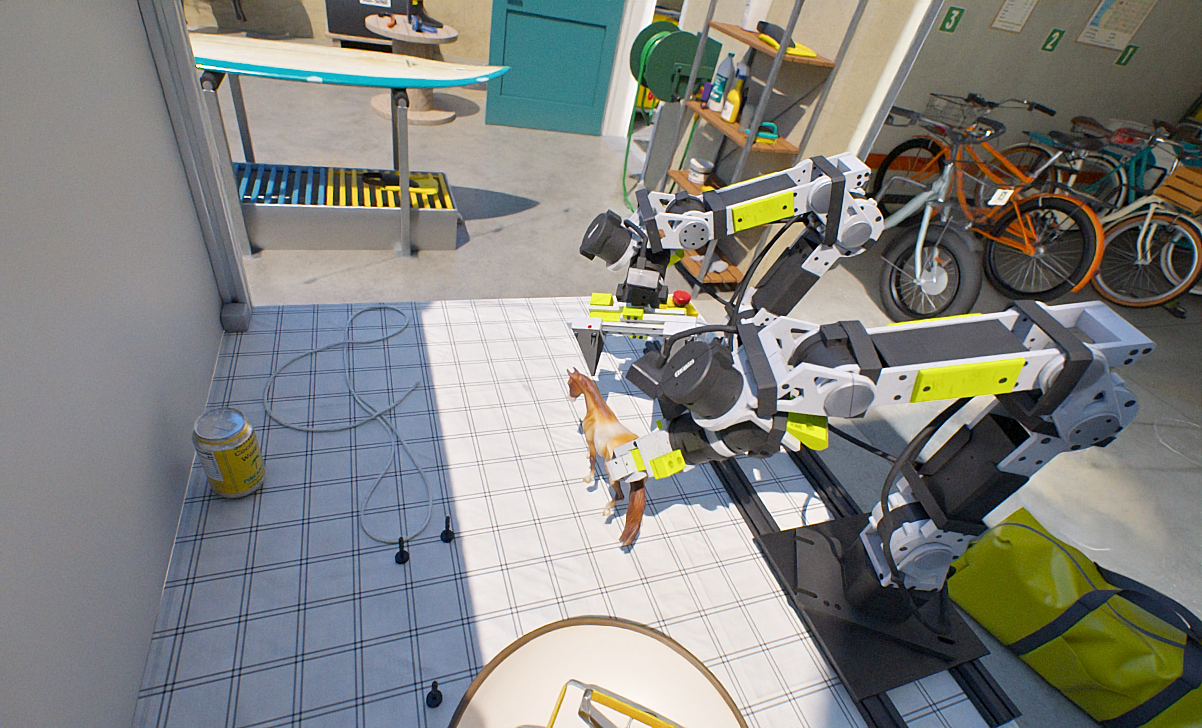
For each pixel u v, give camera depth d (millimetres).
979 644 747
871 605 730
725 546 838
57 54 509
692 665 622
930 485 645
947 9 3926
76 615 471
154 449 658
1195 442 2883
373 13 5251
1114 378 502
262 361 960
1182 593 2081
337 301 2511
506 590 726
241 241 2604
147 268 678
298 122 3996
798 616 771
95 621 500
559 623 625
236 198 2477
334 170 3017
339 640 645
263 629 639
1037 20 4209
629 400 1050
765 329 533
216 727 563
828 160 799
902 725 654
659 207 837
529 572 750
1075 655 1580
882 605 724
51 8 505
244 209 2569
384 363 1009
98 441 530
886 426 2530
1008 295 3731
